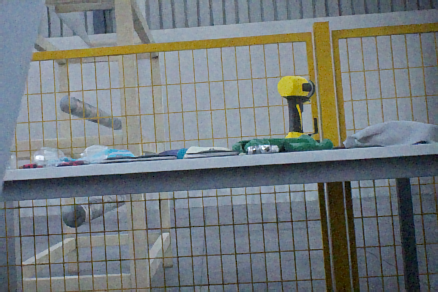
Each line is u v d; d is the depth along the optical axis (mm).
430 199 11781
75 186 1865
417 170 1801
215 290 4665
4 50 531
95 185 1861
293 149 1946
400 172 1804
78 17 5304
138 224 3697
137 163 1827
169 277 5320
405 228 2525
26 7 543
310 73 2693
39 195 1870
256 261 5873
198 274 5378
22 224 11841
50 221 12144
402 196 2535
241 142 2006
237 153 1895
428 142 1916
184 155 2091
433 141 1947
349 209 2641
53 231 10069
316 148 1960
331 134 2655
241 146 1986
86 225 10785
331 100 2666
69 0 3832
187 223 10019
